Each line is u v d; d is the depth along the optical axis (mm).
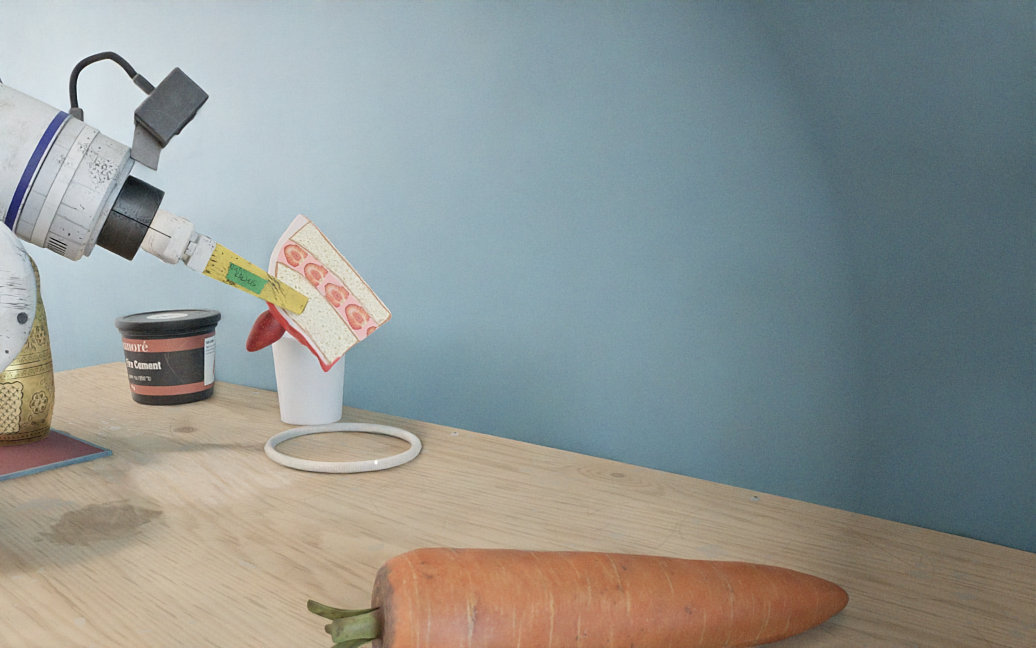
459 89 663
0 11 1430
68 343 1411
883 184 371
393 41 713
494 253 670
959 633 241
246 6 875
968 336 334
